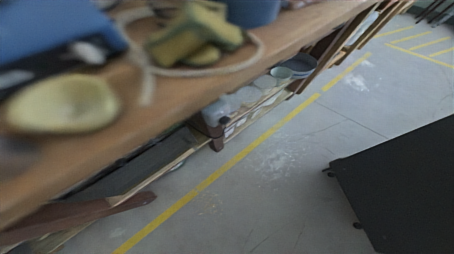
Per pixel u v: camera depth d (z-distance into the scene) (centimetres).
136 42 29.5
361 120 121.4
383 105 128.7
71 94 20.8
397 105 128.8
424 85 140.1
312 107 127.3
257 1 26.9
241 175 100.3
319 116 123.0
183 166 102.9
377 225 66.2
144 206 91.2
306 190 96.1
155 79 24.8
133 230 85.5
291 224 87.4
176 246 82.2
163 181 98.2
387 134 115.6
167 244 82.6
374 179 66.2
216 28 21.9
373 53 161.8
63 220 40.0
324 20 33.8
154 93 23.4
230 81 25.8
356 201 76.2
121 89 23.8
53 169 17.8
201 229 85.9
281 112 124.6
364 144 111.5
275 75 84.6
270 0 27.9
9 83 20.2
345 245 82.9
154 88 23.9
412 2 187.2
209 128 57.5
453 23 187.5
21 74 20.3
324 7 36.6
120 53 27.9
